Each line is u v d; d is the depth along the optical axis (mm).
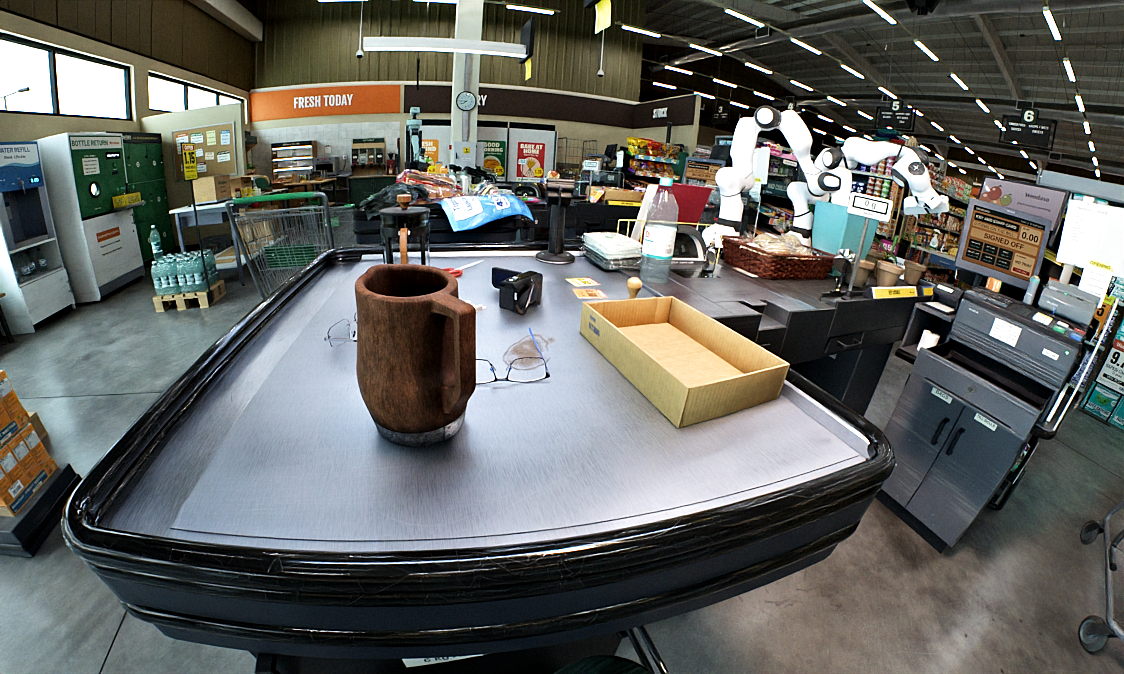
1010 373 868
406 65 8553
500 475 386
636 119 10736
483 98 9454
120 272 3083
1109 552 626
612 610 315
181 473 325
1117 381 1565
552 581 274
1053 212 839
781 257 1144
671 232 974
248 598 223
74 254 2486
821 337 986
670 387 482
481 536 313
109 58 2864
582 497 365
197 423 404
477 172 2910
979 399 748
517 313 798
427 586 242
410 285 439
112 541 189
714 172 2667
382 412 383
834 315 972
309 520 300
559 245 1203
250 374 528
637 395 542
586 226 2833
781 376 523
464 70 6201
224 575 208
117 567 187
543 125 7556
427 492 354
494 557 260
